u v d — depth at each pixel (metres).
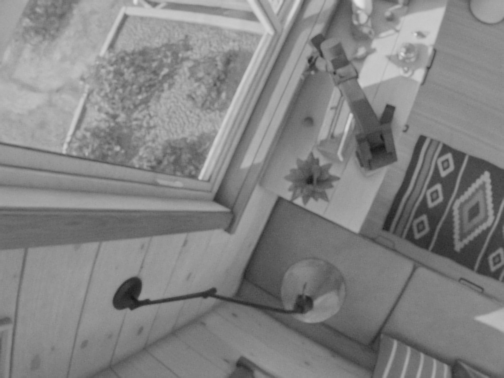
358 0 0.972
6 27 0.230
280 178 1.167
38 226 0.392
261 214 1.410
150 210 0.663
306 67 1.007
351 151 1.070
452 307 1.165
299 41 1.012
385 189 1.743
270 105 1.040
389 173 1.738
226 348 1.119
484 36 1.517
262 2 0.826
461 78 1.580
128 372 0.775
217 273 1.231
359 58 1.070
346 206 1.067
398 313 1.259
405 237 1.673
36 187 0.458
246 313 1.487
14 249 0.380
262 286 1.522
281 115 1.022
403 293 1.262
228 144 1.049
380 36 1.042
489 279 1.463
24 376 0.467
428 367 1.081
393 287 1.276
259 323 1.432
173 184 0.809
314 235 1.434
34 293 0.441
